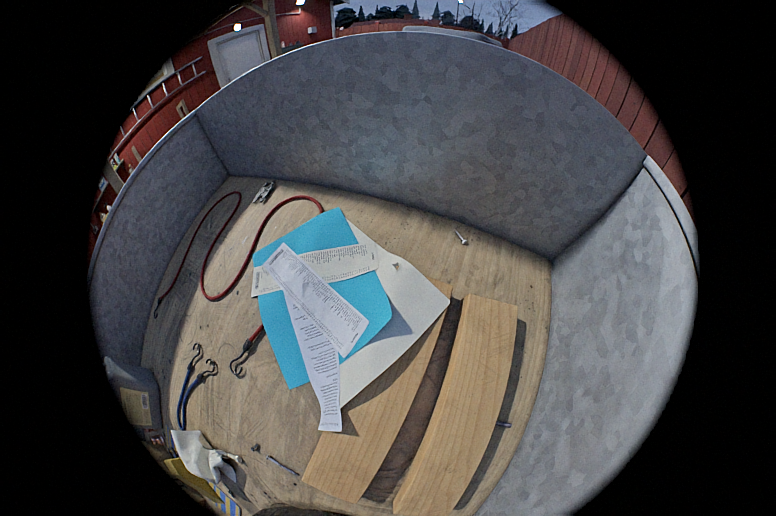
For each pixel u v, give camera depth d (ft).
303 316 0.900
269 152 1.136
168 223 0.946
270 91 0.627
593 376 0.388
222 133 0.966
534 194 0.759
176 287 0.938
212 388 0.654
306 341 0.849
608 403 0.228
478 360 0.708
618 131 0.203
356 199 1.265
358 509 0.396
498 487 0.412
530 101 0.395
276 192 1.340
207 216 1.285
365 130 0.824
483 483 0.463
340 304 0.930
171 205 0.921
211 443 0.437
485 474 0.497
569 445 0.275
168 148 0.595
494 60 0.316
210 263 1.046
